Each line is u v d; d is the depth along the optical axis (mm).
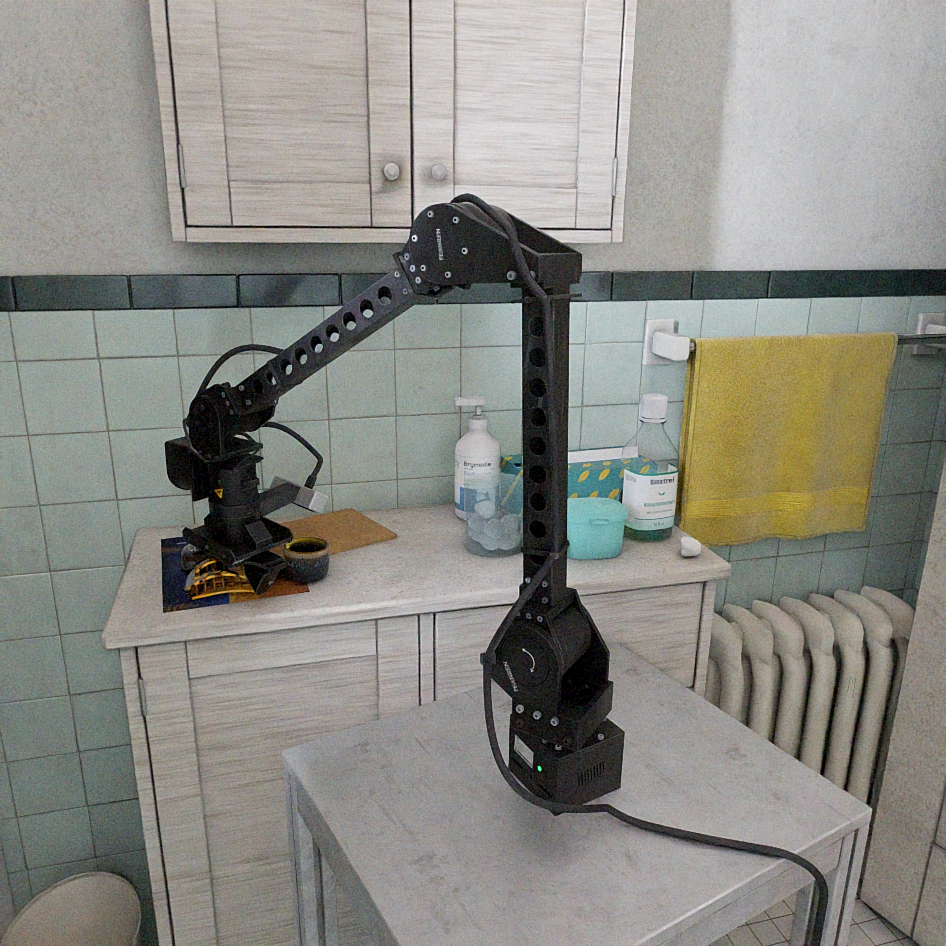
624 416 1448
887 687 1519
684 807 802
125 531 1276
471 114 1077
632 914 678
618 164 1143
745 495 1457
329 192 1054
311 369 881
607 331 1391
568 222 1149
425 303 1292
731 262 1421
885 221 1478
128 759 1391
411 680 1079
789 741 1492
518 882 709
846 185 1436
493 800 809
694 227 1384
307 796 818
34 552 1249
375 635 1046
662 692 997
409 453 1362
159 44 957
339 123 1038
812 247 1454
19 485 1215
